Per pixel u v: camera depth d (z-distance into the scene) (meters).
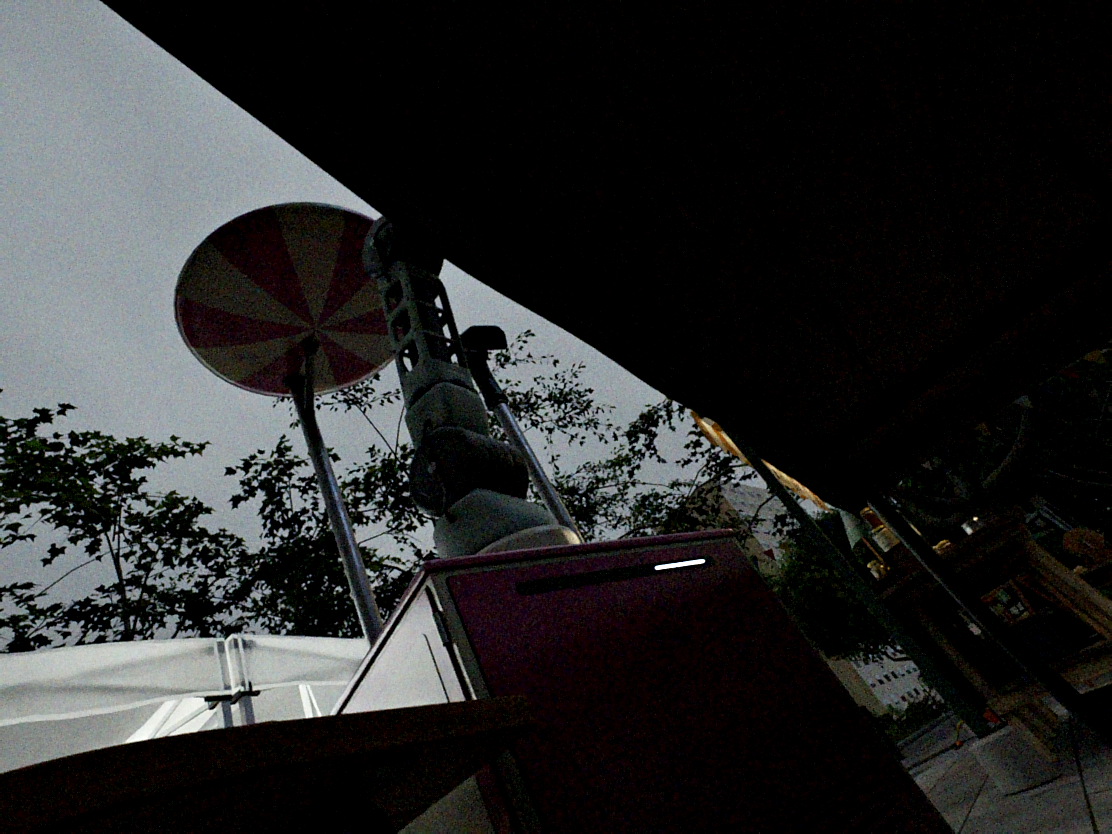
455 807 0.579
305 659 3.618
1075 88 0.668
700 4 0.422
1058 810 2.133
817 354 0.840
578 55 0.410
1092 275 1.039
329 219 1.486
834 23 0.480
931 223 0.731
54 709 2.714
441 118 0.401
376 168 0.363
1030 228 0.839
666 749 0.621
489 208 0.462
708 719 0.674
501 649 0.610
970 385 1.180
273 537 13.322
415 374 0.991
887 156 0.614
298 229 1.460
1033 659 0.874
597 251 0.538
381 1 0.344
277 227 1.441
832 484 1.241
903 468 1.226
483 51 0.383
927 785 4.366
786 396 0.889
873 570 3.309
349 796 0.411
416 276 1.089
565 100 0.428
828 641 33.698
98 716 3.508
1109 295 1.125
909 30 0.518
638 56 0.429
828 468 1.177
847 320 0.809
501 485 0.890
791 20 0.462
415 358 1.019
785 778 0.668
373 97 0.375
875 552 5.401
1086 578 6.958
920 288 0.831
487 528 0.792
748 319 0.711
